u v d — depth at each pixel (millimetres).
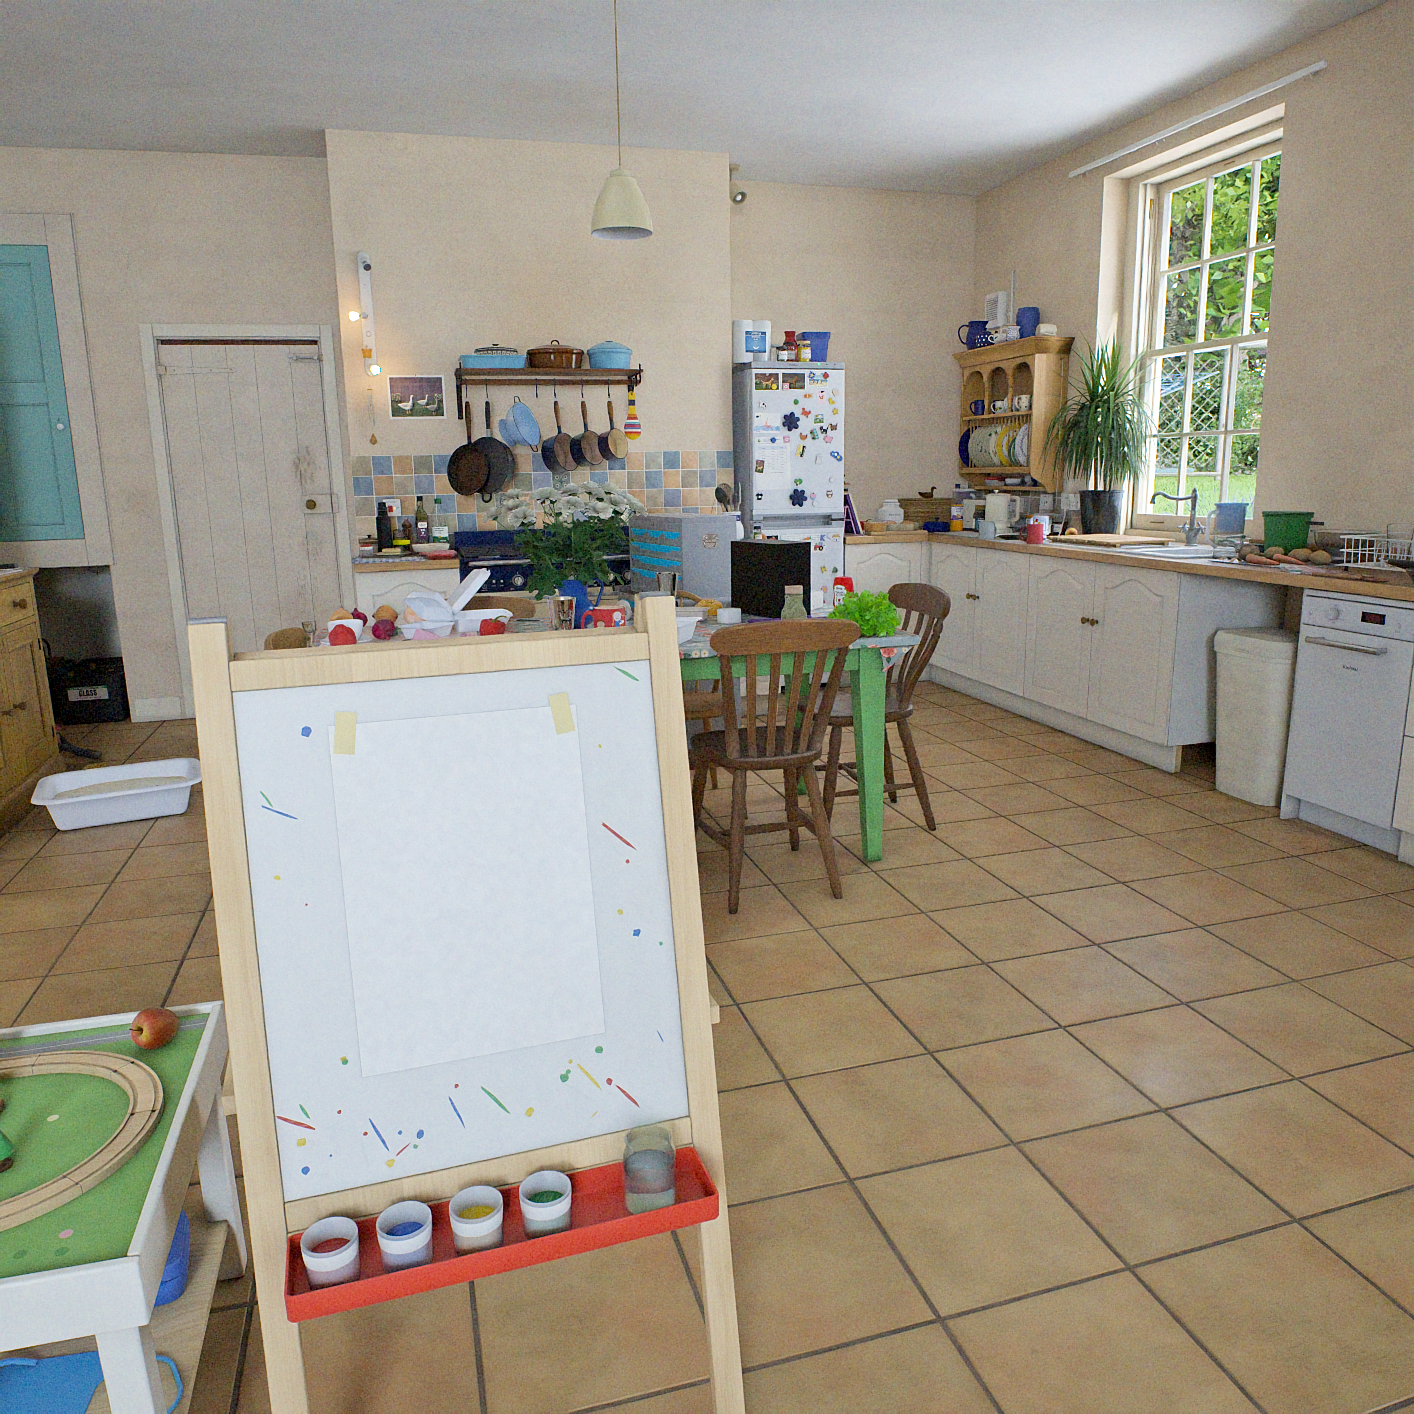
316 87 4395
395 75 4293
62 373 5233
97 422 5328
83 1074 1451
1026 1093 2153
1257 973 2636
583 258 5384
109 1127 1329
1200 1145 1969
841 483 5915
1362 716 3394
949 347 6563
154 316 5315
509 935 1282
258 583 5722
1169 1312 1576
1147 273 5331
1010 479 6130
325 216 5440
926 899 3147
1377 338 3846
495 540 5517
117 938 2963
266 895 1195
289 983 1202
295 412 5597
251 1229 1181
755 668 2939
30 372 5201
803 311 6257
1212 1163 1916
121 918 3100
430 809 1253
